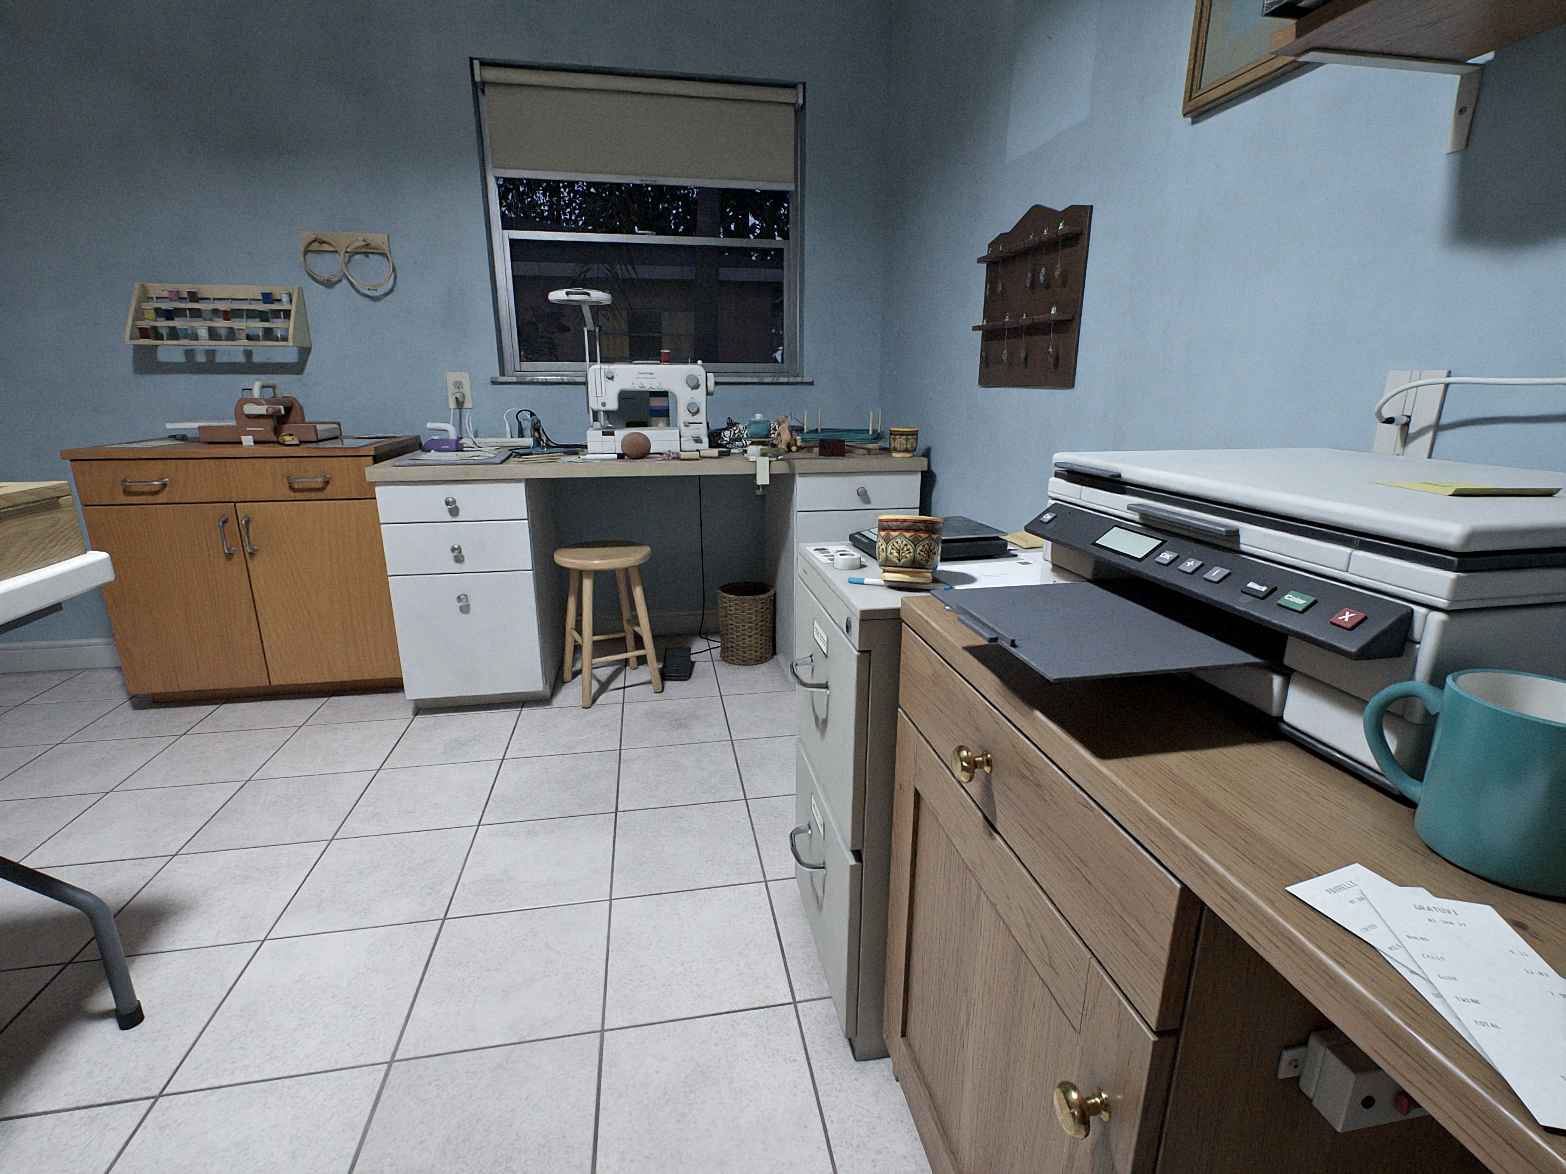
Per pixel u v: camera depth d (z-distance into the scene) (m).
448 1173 0.959
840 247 2.705
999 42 1.814
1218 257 1.160
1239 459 0.752
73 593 1.038
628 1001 1.224
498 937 1.363
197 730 2.155
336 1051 1.132
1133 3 1.328
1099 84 1.435
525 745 2.074
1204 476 0.620
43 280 2.306
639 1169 0.965
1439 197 0.837
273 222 2.374
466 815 1.742
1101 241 1.451
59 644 2.575
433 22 2.311
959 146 2.063
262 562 2.191
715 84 2.509
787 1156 0.981
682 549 2.897
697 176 2.606
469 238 2.484
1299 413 1.029
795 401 2.824
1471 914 0.365
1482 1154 0.277
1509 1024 0.302
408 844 1.634
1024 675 0.663
